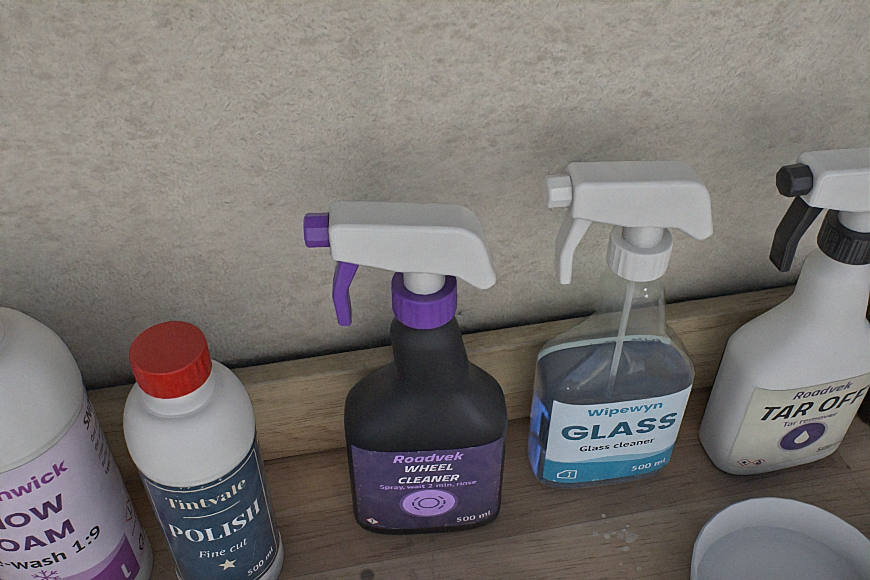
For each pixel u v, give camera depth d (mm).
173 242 504
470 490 533
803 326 526
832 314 513
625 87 498
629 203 445
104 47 419
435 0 439
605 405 530
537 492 591
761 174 565
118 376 565
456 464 513
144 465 433
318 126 473
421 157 500
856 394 561
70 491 440
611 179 438
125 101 440
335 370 566
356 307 568
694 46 489
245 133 466
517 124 499
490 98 484
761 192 576
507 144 507
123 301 525
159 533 567
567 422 540
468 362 492
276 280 539
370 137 484
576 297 606
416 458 506
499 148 508
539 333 592
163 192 480
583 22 465
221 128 461
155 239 500
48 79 424
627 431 551
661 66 493
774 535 563
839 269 497
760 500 554
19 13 401
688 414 642
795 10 487
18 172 454
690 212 456
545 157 519
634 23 471
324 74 453
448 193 522
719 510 581
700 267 612
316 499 586
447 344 462
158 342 417
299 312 561
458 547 560
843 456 614
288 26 432
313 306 560
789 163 564
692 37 485
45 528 442
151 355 411
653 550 559
